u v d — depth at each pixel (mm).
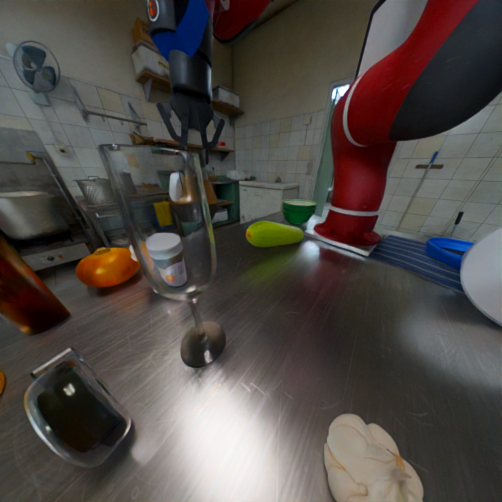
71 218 1739
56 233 1403
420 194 1726
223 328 213
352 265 368
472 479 112
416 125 221
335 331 213
